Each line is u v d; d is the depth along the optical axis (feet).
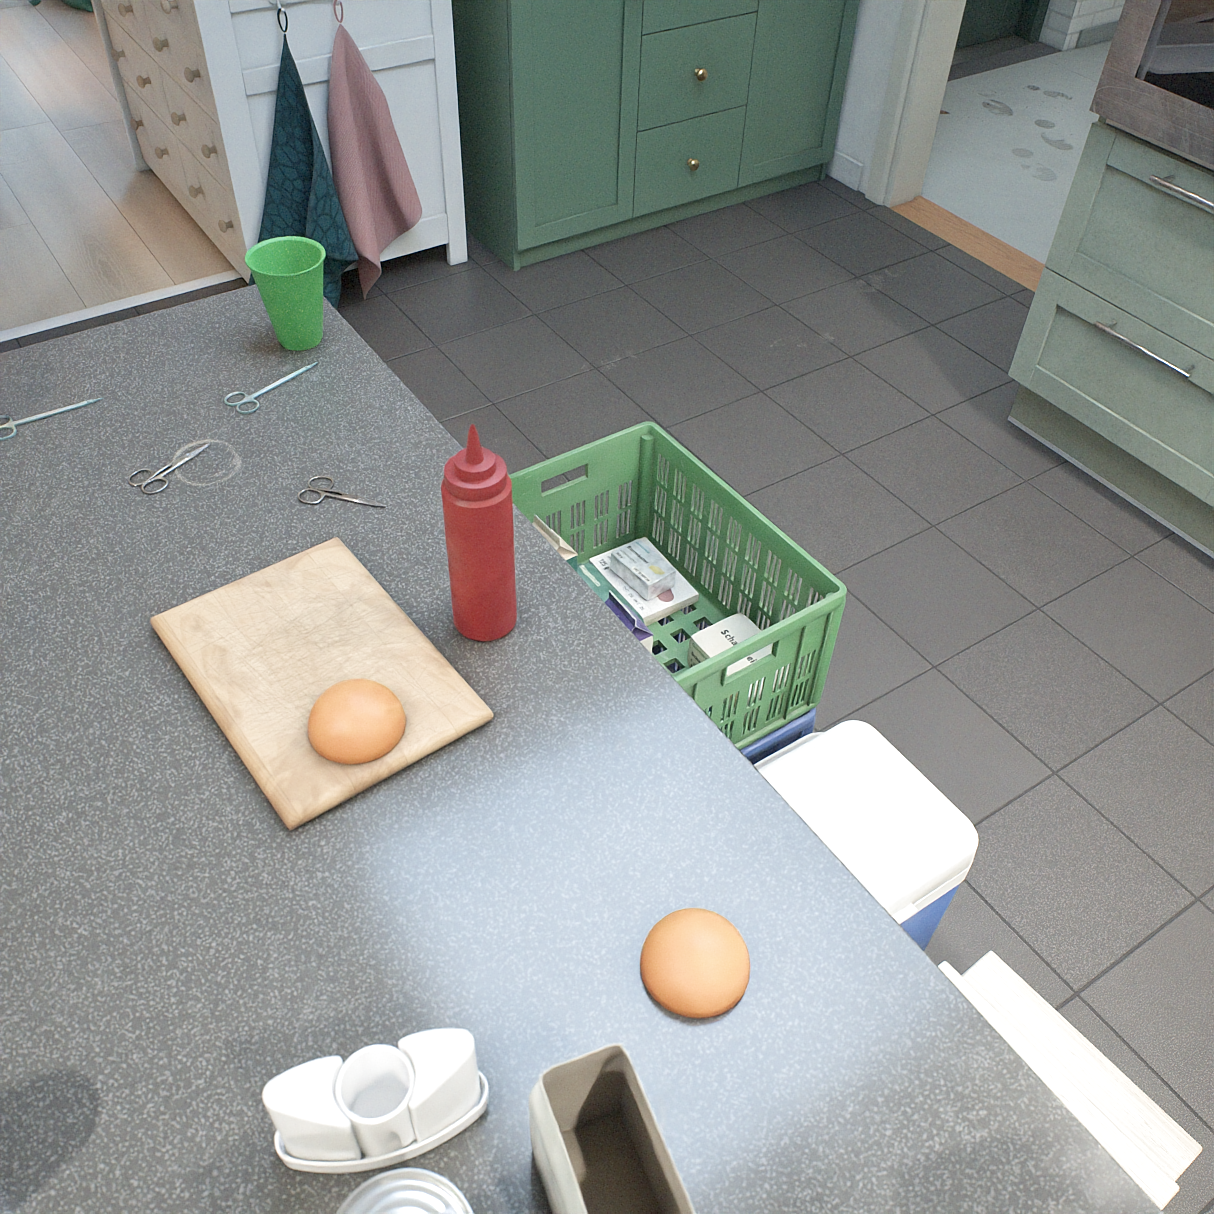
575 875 2.679
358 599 3.226
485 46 9.431
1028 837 6.331
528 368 9.436
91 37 14.341
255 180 9.047
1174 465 7.772
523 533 3.524
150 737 2.925
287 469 3.708
